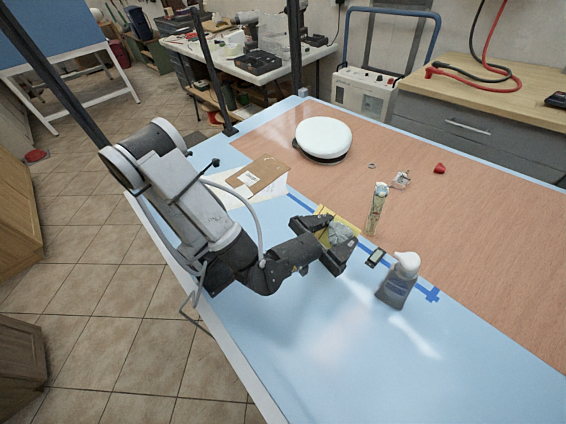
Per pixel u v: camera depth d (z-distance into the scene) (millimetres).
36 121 3241
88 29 2595
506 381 448
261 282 375
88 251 1702
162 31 2604
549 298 530
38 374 1110
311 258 448
